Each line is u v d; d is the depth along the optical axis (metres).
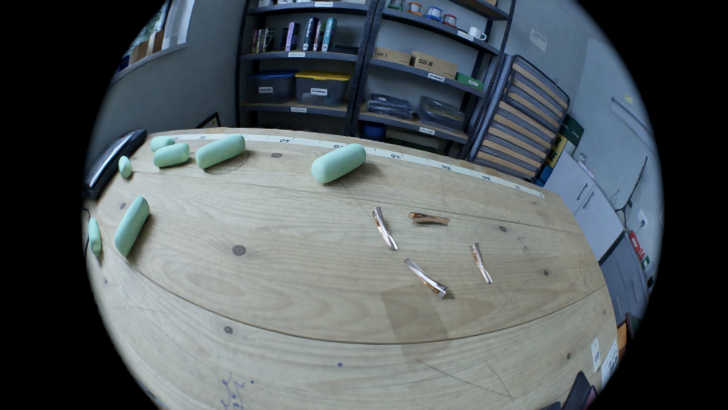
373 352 0.150
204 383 0.081
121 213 0.143
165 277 0.133
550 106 1.024
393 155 0.382
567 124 1.183
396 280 0.206
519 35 0.918
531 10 0.677
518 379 0.127
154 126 0.443
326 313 0.168
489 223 0.302
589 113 1.003
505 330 0.175
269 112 1.457
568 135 1.196
